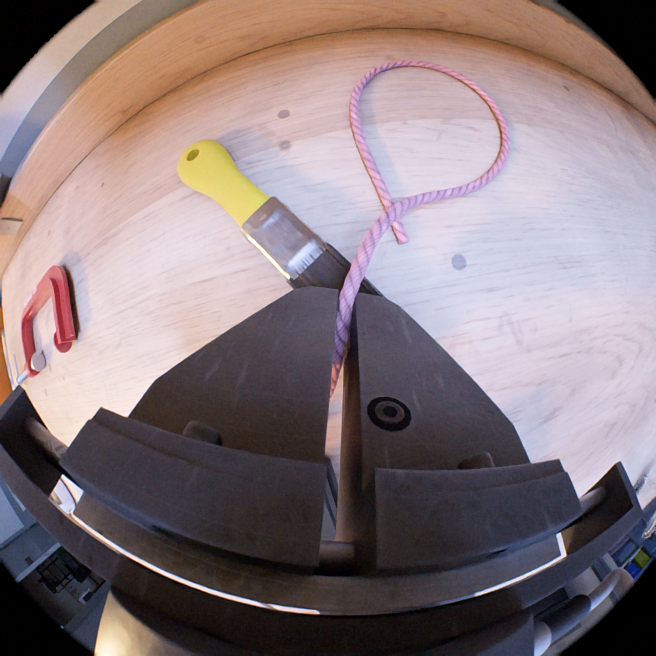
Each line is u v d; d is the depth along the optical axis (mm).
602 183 97
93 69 59
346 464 51
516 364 124
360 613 115
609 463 118
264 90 121
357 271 86
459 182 117
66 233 152
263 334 64
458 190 111
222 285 138
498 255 119
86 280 152
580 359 118
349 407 63
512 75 95
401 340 69
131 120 133
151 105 129
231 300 138
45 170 111
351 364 73
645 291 99
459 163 116
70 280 155
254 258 134
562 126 96
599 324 113
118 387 157
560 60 70
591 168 97
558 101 91
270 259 117
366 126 119
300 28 98
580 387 119
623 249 101
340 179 125
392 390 52
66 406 174
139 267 143
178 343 145
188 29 68
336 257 113
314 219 129
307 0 69
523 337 122
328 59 113
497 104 104
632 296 104
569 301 115
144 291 145
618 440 115
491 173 109
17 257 173
